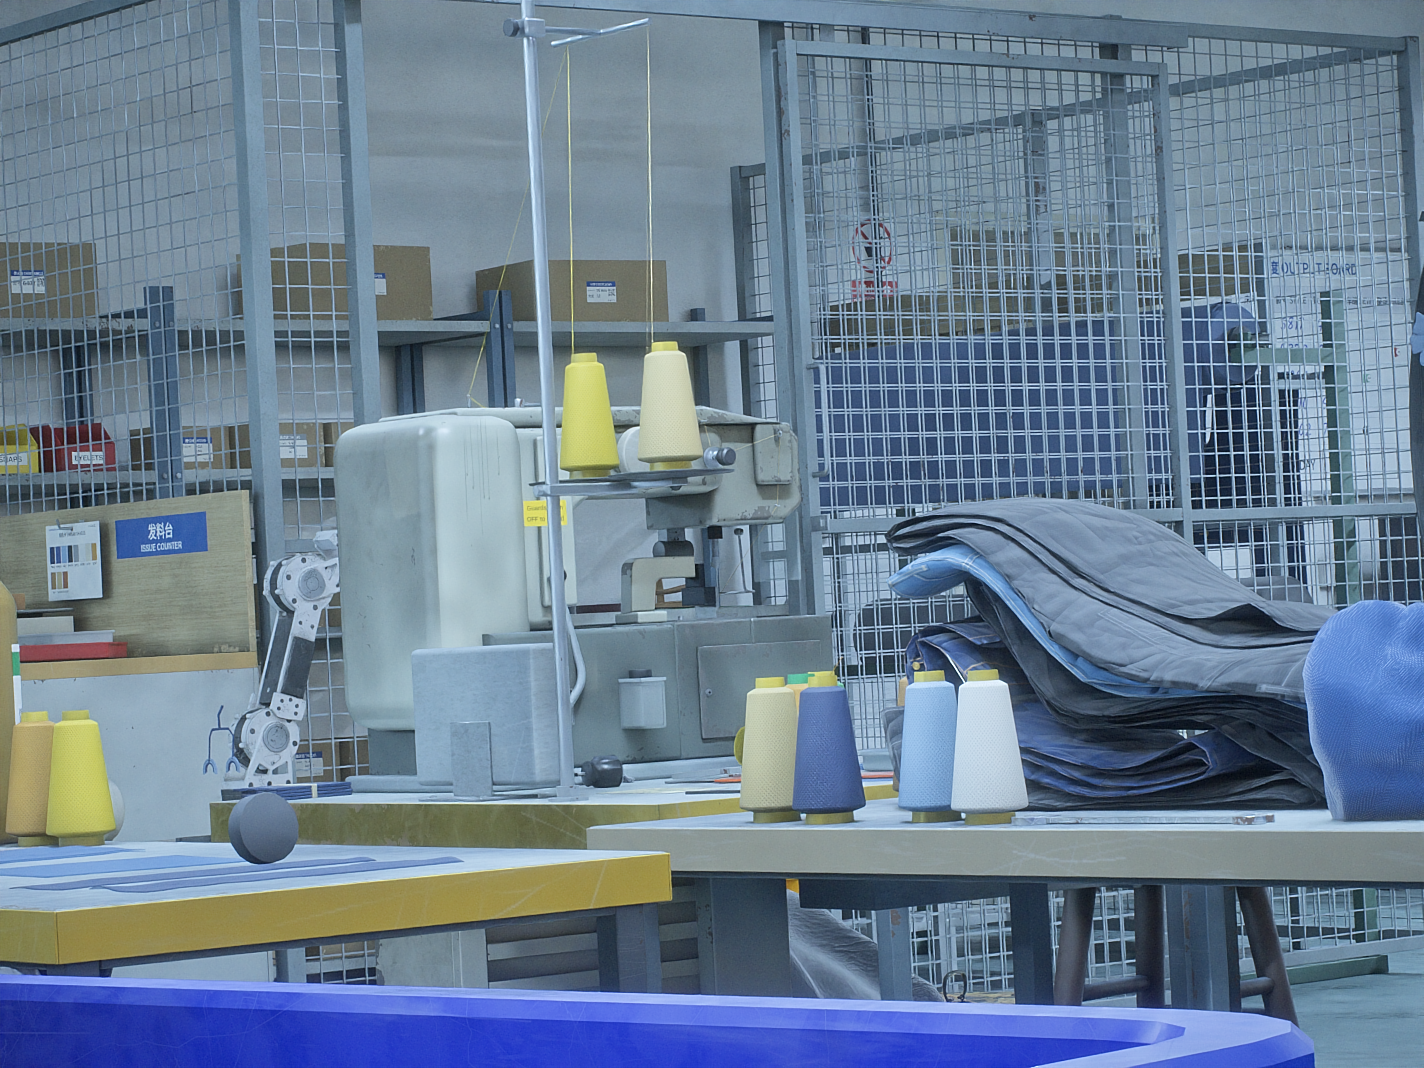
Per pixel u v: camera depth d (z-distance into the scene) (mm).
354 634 3911
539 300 3520
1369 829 2658
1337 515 9324
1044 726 3164
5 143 10195
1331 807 2793
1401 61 9554
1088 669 3087
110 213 10371
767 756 3150
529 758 3583
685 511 4084
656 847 3177
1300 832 2698
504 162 11140
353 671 3914
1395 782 2739
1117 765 3072
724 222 11606
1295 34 9313
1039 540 3164
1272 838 2716
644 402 3519
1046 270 10563
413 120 10961
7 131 10200
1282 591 9591
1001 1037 1237
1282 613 3028
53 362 10250
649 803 3382
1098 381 9755
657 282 10919
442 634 3807
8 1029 1557
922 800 3024
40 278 9803
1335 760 2750
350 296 7712
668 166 11491
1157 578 3149
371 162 10871
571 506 3893
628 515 11345
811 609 8287
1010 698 3225
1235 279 10024
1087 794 3077
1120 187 8937
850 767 3090
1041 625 3120
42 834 3402
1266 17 13014
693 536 11483
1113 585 3125
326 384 10750
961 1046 1247
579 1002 1360
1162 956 4989
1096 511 3242
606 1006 1351
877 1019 1272
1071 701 3122
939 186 12118
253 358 7558
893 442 10354
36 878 2902
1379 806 2750
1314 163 13120
